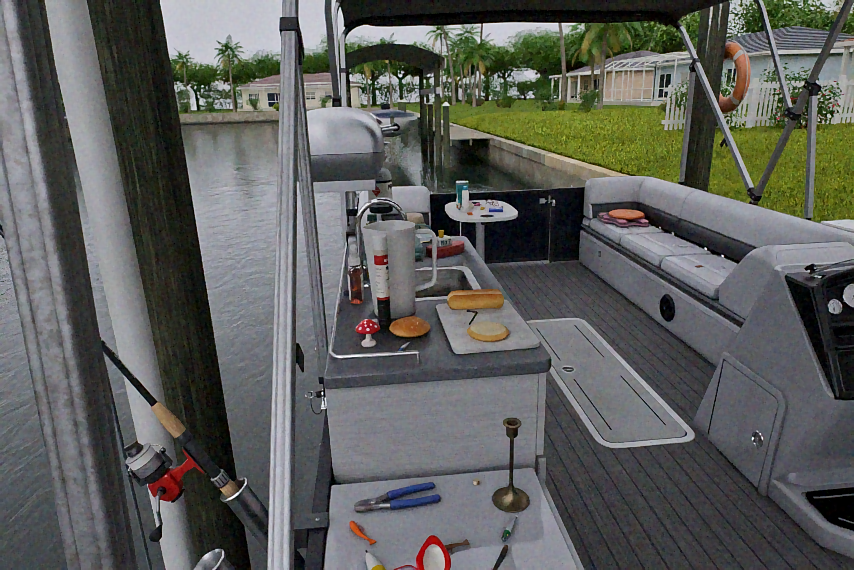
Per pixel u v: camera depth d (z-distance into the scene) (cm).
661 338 345.6
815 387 185.6
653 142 1249.7
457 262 194.9
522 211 487.9
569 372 306.3
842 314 194.2
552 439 248.6
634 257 395.0
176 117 146.0
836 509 189.2
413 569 96.7
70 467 28.2
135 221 143.1
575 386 291.8
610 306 399.4
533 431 127.5
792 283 196.1
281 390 86.9
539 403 125.6
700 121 477.7
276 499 80.2
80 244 28.0
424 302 158.1
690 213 397.2
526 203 486.1
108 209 112.3
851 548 179.2
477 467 129.0
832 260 258.3
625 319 376.0
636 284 393.4
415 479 122.5
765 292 208.2
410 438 124.9
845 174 733.3
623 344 339.1
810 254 259.8
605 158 1166.4
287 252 97.1
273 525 78.7
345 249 201.9
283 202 101.4
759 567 179.1
